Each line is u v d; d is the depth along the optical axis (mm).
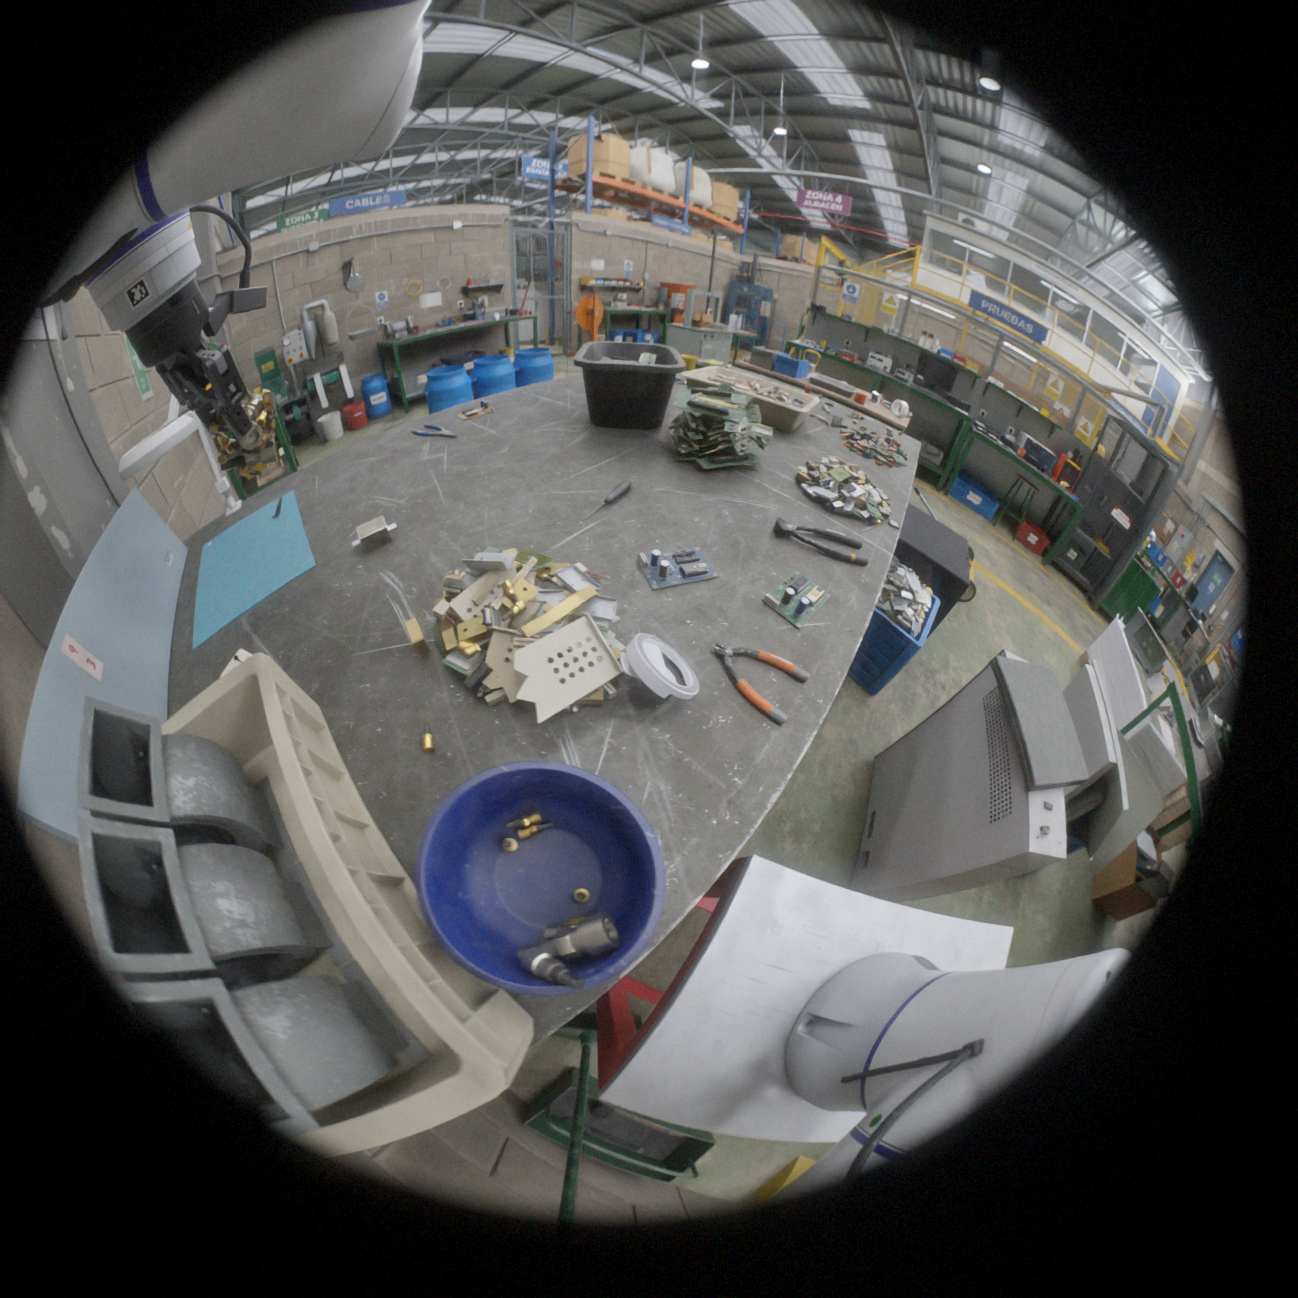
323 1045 54
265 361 2189
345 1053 58
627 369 741
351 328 3019
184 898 67
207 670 337
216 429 221
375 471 728
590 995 175
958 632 1562
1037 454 1949
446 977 147
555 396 1080
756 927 254
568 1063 446
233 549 528
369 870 178
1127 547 1270
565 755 329
